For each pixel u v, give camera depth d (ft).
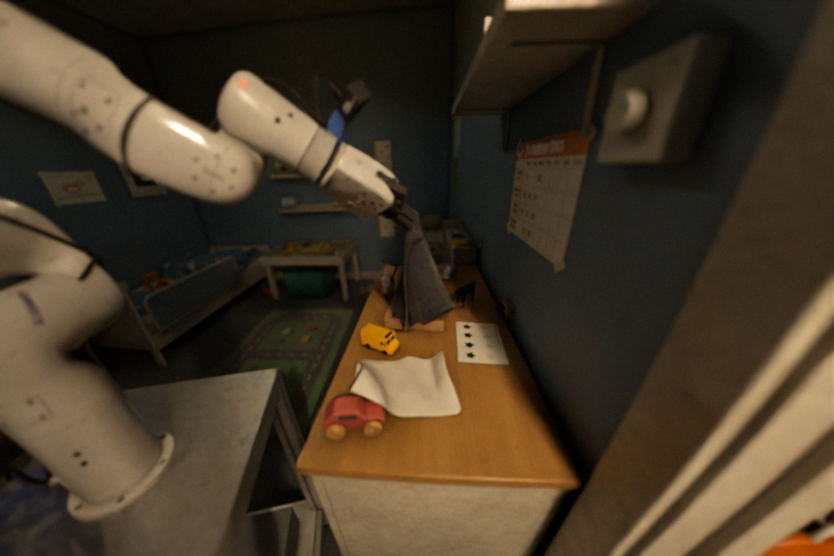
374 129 7.186
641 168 0.800
